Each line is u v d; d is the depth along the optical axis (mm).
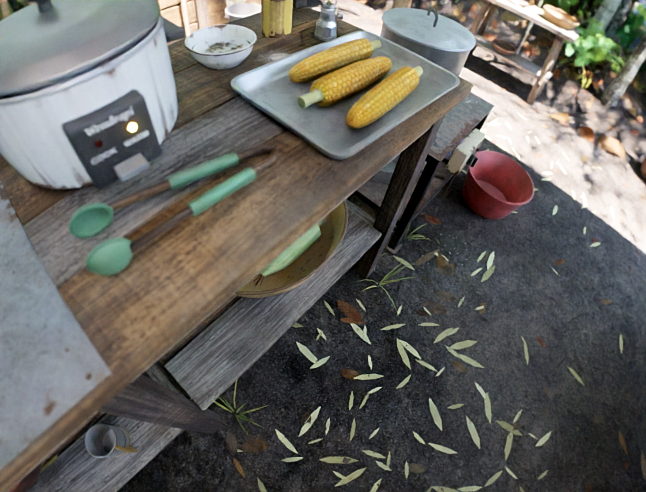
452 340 1159
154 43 332
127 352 292
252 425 951
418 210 1285
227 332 808
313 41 652
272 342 807
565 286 1330
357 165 456
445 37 847
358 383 1052
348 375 1062
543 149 1868
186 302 327
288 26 637
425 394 1047
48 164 322
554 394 1064
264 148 442
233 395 994
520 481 896
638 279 1395
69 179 349
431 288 1269
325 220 976
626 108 2143
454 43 843
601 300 1304
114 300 319
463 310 1229
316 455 920
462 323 1199
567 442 967
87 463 598
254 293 780
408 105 545
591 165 1858
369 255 1146
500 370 1107
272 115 460
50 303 305
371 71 526
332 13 617
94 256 300
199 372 747
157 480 827
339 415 992
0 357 266
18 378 259
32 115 269
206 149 447
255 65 579
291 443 933
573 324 1230
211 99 511
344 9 2721
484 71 2341
